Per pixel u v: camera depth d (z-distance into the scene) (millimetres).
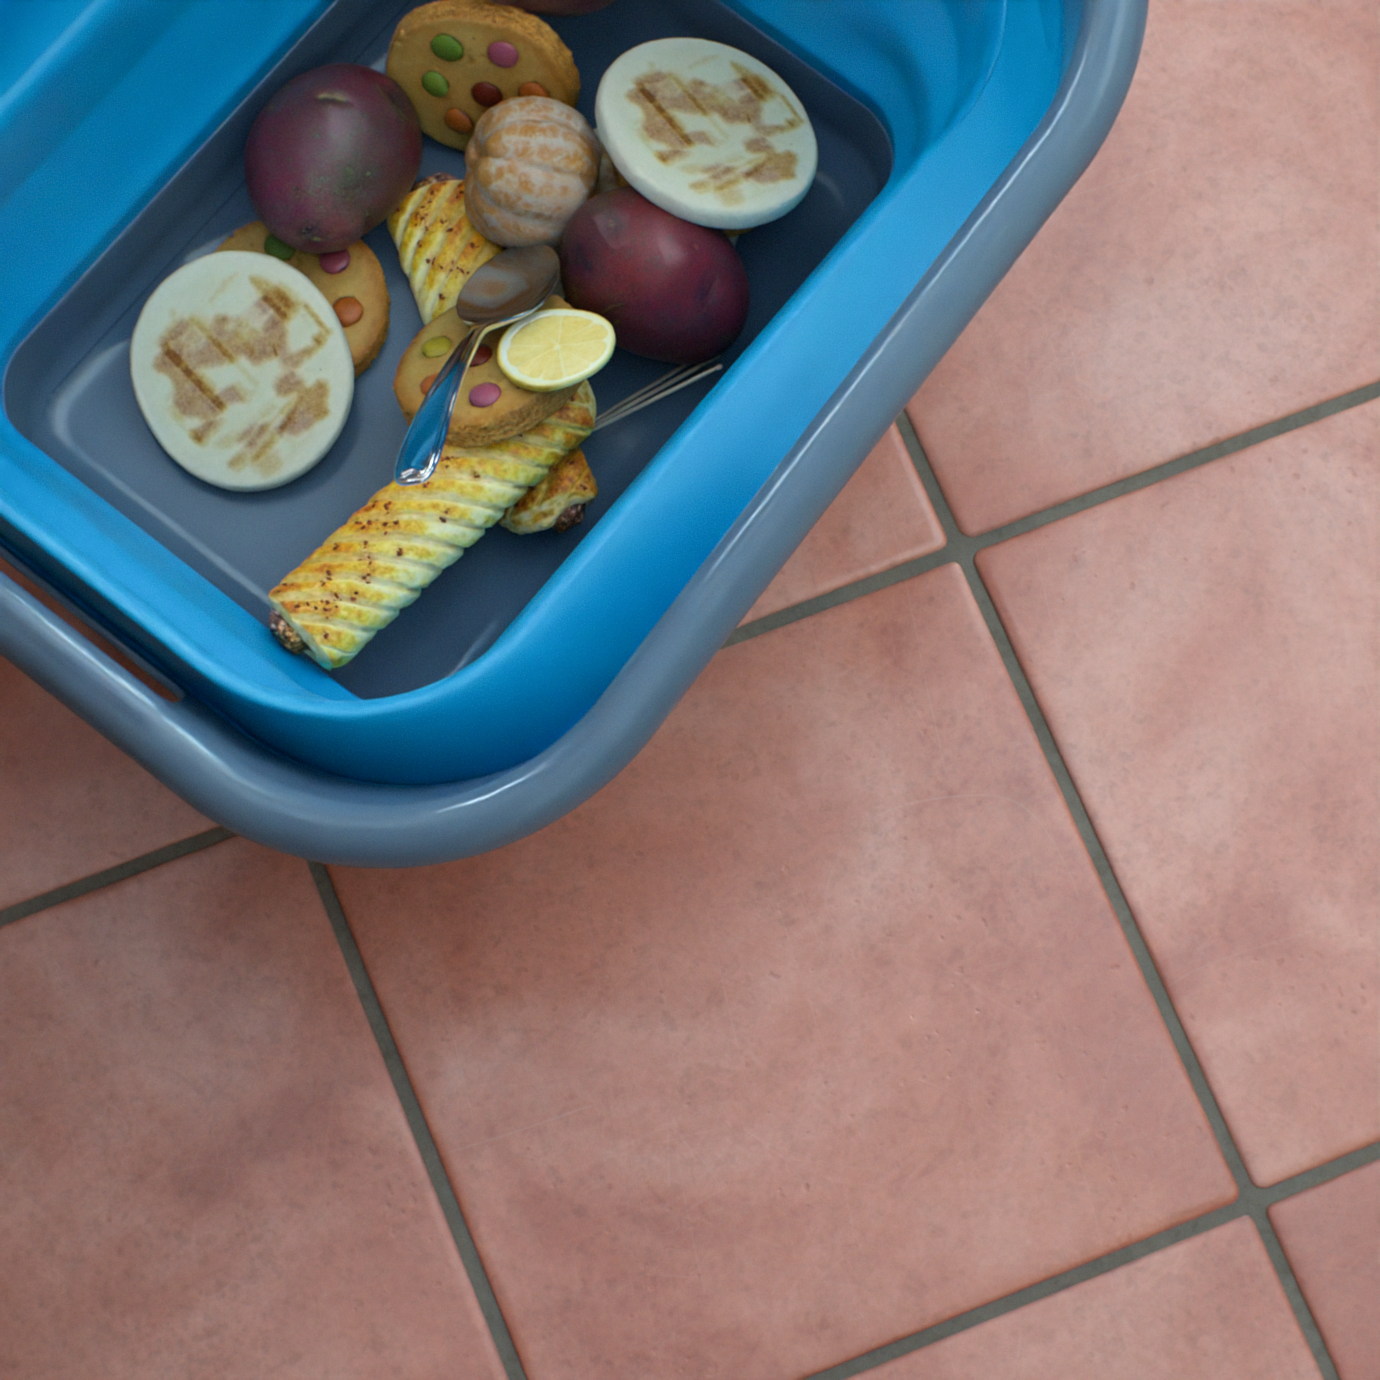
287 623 1529
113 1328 1522
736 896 1578
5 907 1573
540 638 1439
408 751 1448
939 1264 1535
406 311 1650
